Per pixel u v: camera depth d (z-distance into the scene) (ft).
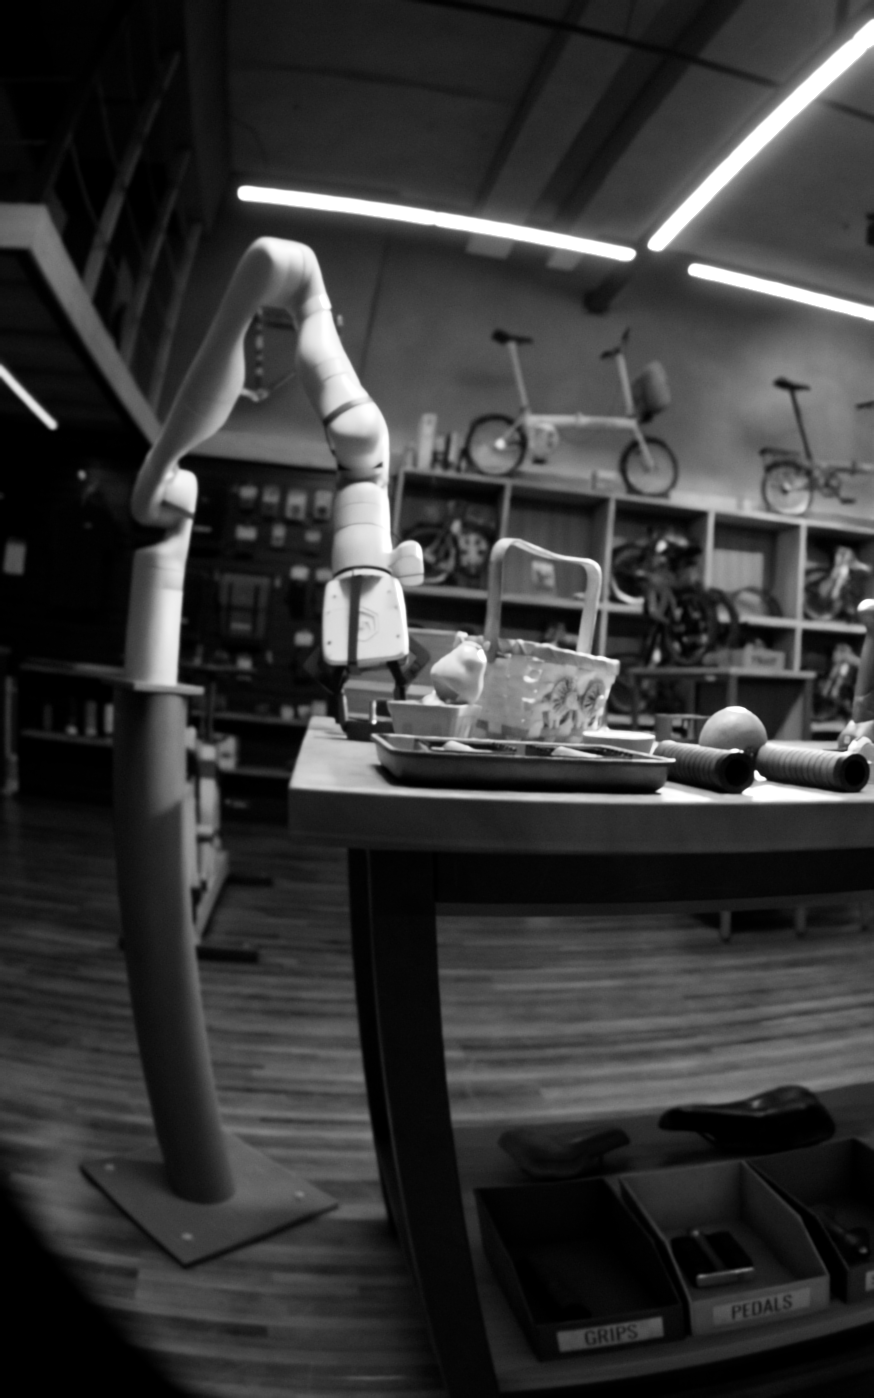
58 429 13.148
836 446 23.127
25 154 10.078
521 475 18.562
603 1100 6.160
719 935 11.648
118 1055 4.641
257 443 15.361
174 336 14.629
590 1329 2.336
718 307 21.647
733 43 11.869
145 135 8.917
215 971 7.038
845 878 2.663
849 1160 3.791
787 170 17.487
